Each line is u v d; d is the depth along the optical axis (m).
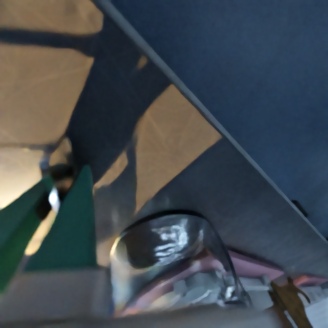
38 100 0.073
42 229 0.119
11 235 0.055
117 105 0.083
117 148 0.097
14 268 0.056
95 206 0.119
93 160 0.097
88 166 0.092
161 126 0.095
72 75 0.071
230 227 0.195
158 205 0.137
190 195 0.140
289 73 1.028
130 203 0.127
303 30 0.897
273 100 1.116
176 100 0.089
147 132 0.095
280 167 1.593
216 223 0.181
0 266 0.051
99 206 0.120
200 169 0.125
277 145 1.395
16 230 0.057
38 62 0.065
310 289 0.577
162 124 0.095
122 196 0.120
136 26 0.711
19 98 0.071
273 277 0.372
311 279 0.552
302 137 1.416
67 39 0.064
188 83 0.907
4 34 0.059
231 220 0.185
